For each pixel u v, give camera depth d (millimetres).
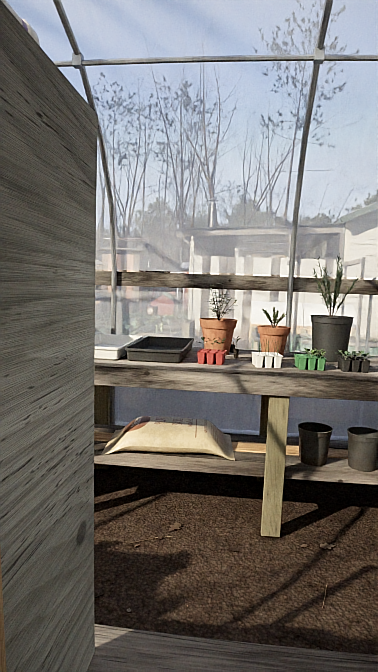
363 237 9652
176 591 1692
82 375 361
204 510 2332
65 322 320
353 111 2159
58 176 295
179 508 2343
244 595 1679
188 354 2390
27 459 270
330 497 2517
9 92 227
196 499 2451
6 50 221
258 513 2315
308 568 1857
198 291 10227
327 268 9835
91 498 398
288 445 2496
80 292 347
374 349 5869
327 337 2279
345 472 2129
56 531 320
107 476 2703
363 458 2130
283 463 2037
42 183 272
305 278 2685
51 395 302
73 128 315
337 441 2572
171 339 2613
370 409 3960
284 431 2019
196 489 2574
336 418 4005
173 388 2036
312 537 2098
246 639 1459
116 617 1541
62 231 307
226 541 2048
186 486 2609
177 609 1593
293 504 2424
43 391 289
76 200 329
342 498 2507
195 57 1947
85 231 352
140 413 4071
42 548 296
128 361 2111
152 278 2793
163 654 429
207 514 2292
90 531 399
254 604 1630
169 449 2260
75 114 317
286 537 2093
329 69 1995
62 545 332
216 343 2366
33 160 258
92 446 395
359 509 2382
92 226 367
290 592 1702
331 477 2067
